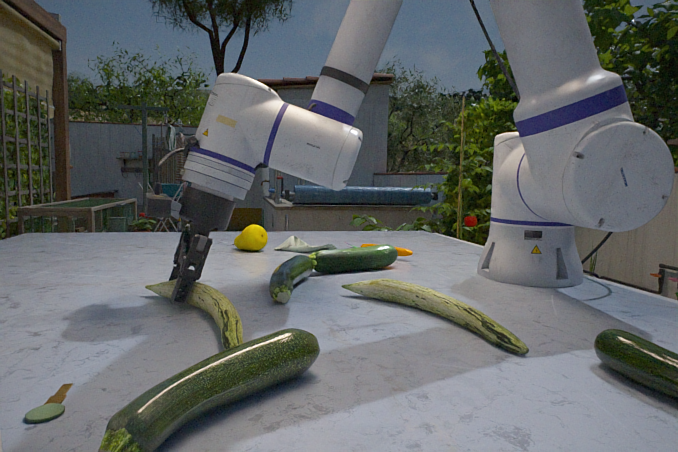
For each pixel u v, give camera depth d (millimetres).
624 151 637
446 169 2413
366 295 727
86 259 993
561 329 592
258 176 9126
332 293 753
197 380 340
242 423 348
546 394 408
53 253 1057
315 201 4377
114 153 8465
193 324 578
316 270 898
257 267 953
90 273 856
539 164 701
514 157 839
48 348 487
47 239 1274
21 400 376
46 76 3280
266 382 389
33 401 375
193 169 641
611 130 633
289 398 390
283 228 4563
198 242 621
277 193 4853
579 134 642
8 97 2535
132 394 390
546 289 815
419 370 455
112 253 1076
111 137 8428
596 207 642
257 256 1085
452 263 1054
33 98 2903
